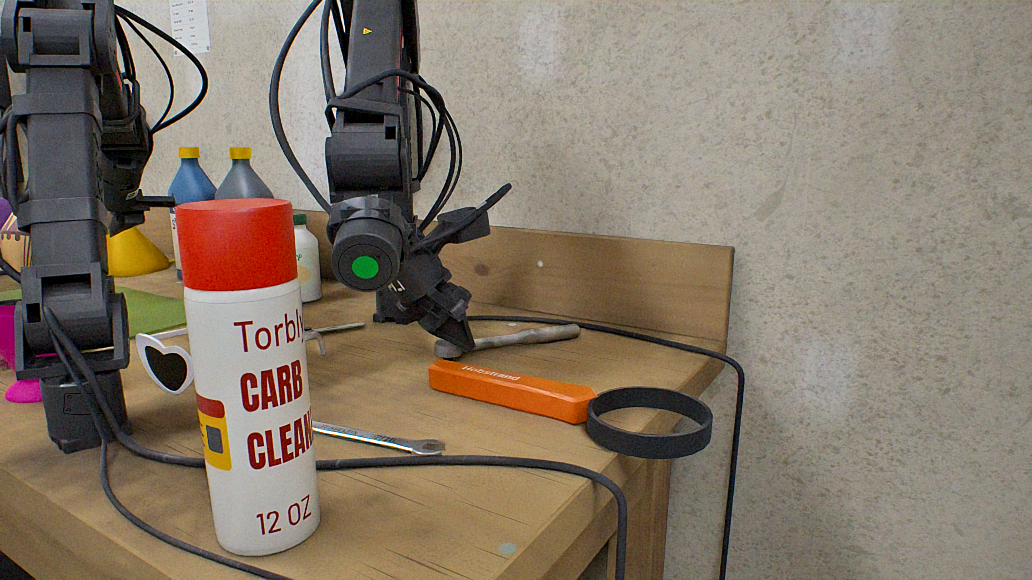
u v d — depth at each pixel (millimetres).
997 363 694
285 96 1183
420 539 421
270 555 402
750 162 788
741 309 831
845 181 738
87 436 534
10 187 539
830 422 801
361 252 582
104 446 518
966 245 688
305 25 1122
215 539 418
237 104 1258
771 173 778
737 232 814
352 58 656
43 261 532
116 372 552
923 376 736
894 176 711
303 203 1216
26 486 483
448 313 661
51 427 531
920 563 777
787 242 785
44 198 542
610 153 880
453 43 973
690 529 933
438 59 993
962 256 692
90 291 540
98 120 592
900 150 702
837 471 808
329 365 739
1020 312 674
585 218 919
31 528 638
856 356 770
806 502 837
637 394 617
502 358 763
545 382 619
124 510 439
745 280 821
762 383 836
